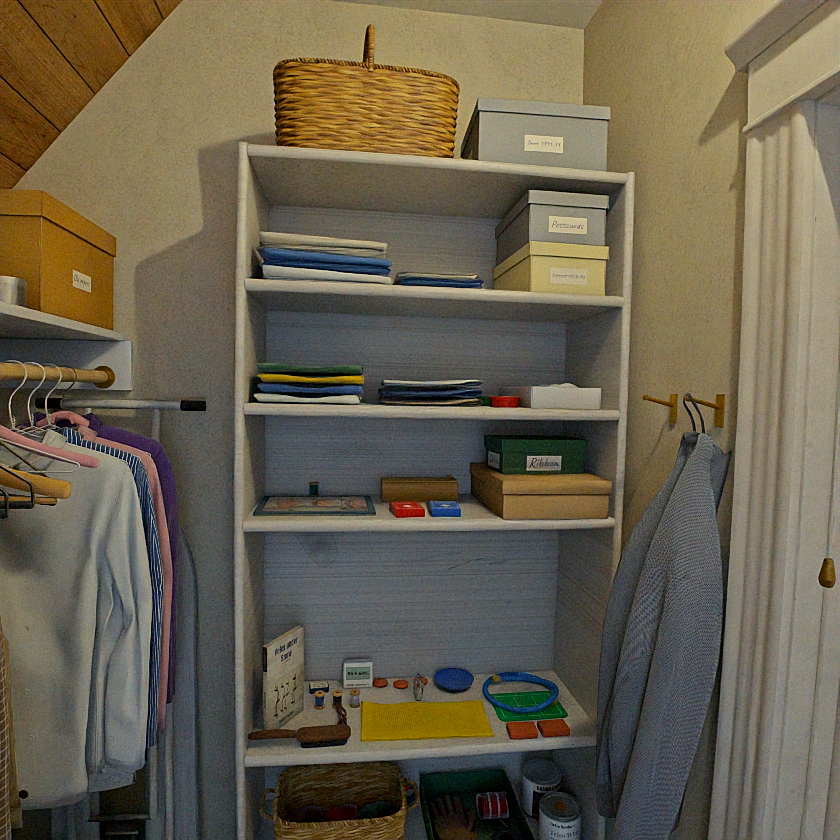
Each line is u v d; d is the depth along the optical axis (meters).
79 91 1.412
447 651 1.645
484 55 1.601
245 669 1.258
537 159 1.303
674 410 1.167
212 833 1.614
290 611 1.579
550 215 1.293
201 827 1.609
